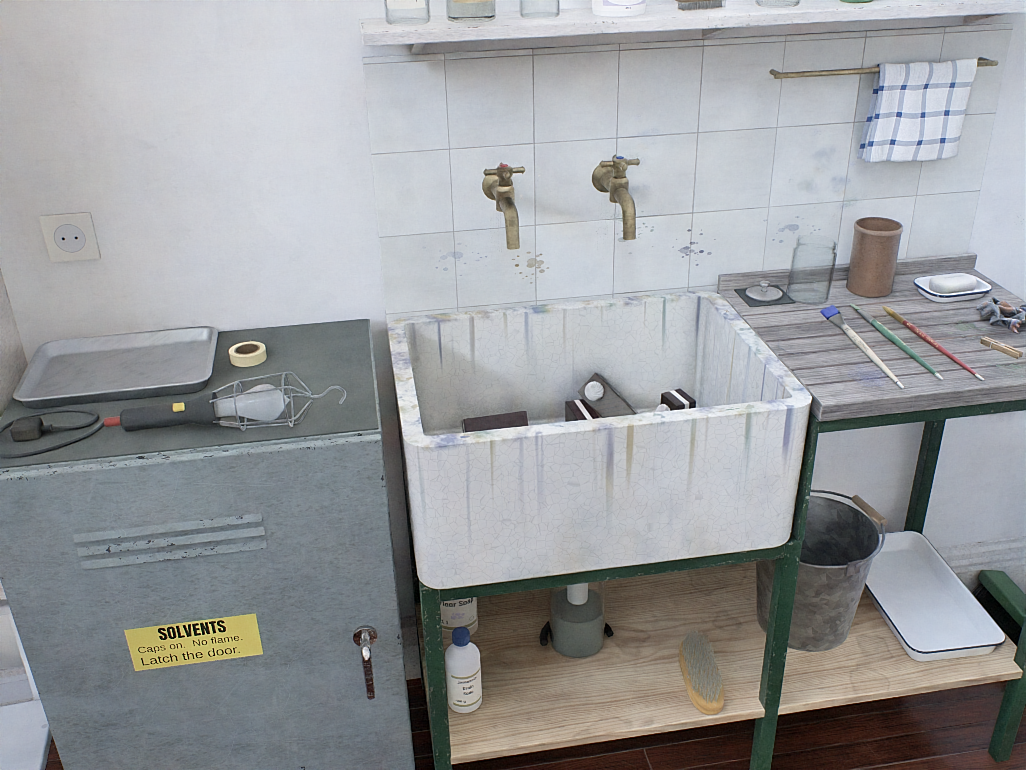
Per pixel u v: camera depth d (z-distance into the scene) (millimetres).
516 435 1482
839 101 1836
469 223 1824
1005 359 1662
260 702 1685
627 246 1898
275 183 1744
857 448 2232
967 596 2075
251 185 1738
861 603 2115
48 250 1722
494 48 1701
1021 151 1959
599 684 1927
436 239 1828
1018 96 1904
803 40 1772
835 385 1596
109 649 1582
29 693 2016
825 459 2231
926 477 2226
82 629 1556
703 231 1910
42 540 1471
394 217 1795
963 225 2000
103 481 1444
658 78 1760
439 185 1782
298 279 1831
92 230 1719
